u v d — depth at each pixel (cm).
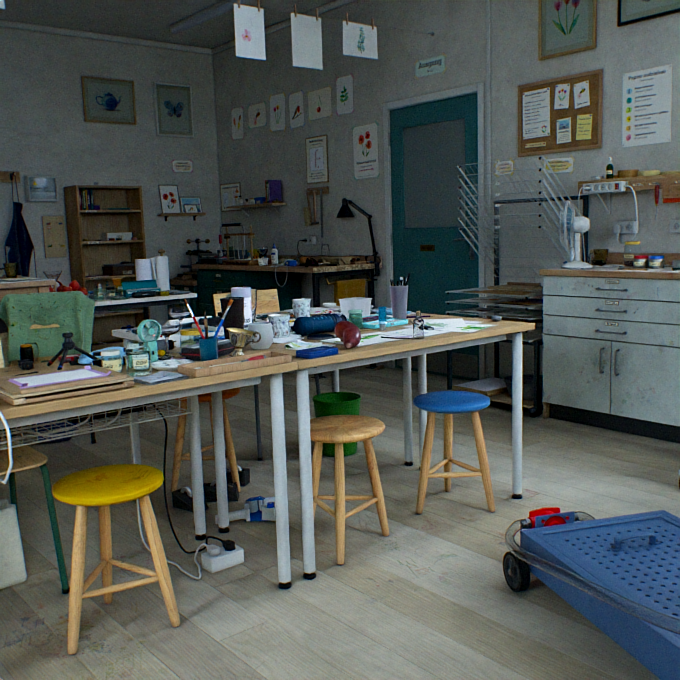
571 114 481.7
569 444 403.1
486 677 198.2
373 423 279.1
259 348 267.4
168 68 763.6
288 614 234.0
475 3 530.0
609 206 469.2
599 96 465.2
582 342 429.4
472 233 554.7
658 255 421.6
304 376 247.4
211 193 806.1
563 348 439.4
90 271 729.3
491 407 489.8
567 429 432.2
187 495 324.9
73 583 214.4
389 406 501.2
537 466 368.4
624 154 458.6
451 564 264.9
